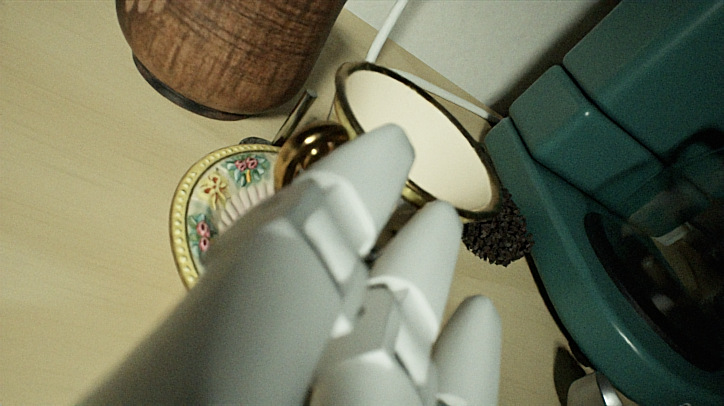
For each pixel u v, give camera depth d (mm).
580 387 237
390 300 63
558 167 373
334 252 53
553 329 298
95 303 137
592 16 514
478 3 496
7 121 158
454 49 530
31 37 189
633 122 346
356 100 161
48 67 184
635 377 268
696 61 314
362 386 50
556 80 377
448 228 88
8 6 192
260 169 196
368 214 62
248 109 211
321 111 297
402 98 172
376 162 69
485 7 500
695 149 368
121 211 162
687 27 301
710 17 295
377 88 165
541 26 518
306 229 51
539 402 239
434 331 72
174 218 152
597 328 273
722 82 327
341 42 396
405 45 523
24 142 157
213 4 174
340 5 200
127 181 172
